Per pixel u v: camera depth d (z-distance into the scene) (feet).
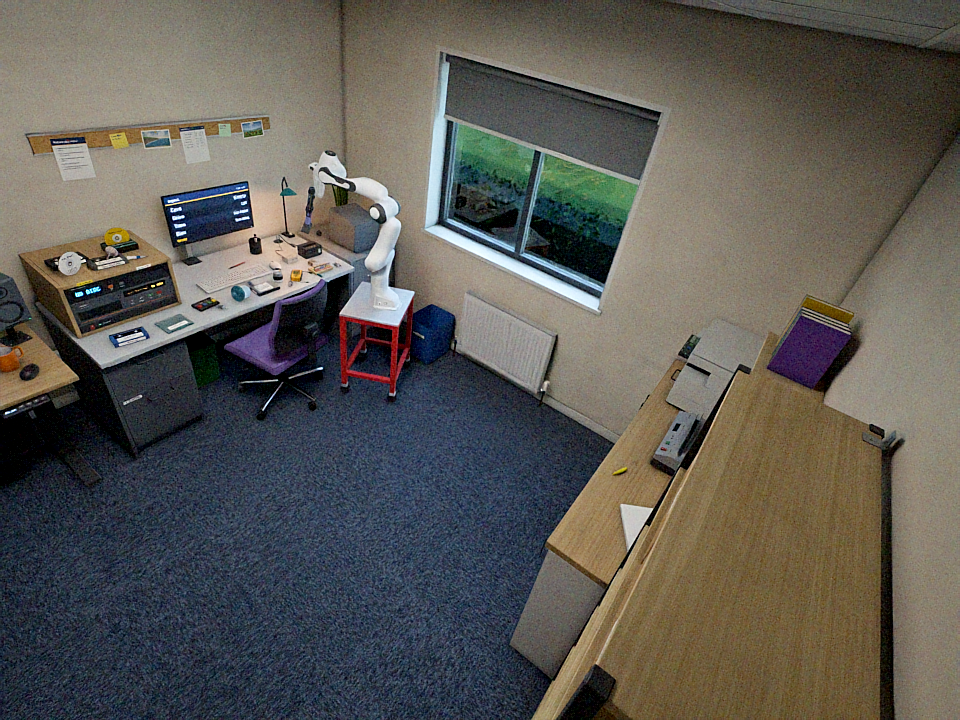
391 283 13.690
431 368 12.845
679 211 8.665
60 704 6.292
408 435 10.868
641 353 10.297
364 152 12.490
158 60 8.693
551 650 7.076
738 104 7.511
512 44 9.138
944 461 2.504
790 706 1.830
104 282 8.173
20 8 7.071
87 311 8.152
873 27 4.347
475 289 12.257
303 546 8.467
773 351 6.198
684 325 9.493
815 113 7.028
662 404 8.580
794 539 2.454
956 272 3.748
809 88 6.951
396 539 8.844
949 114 6.266
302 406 11.057
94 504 8.474
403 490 9.700
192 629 7.200
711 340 8.217
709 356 7.814
